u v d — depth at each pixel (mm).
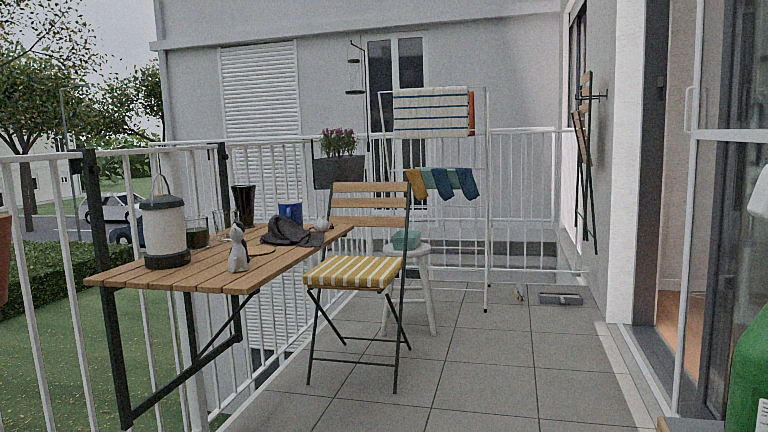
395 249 2506
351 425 1749
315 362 2256
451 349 2340
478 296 3080
